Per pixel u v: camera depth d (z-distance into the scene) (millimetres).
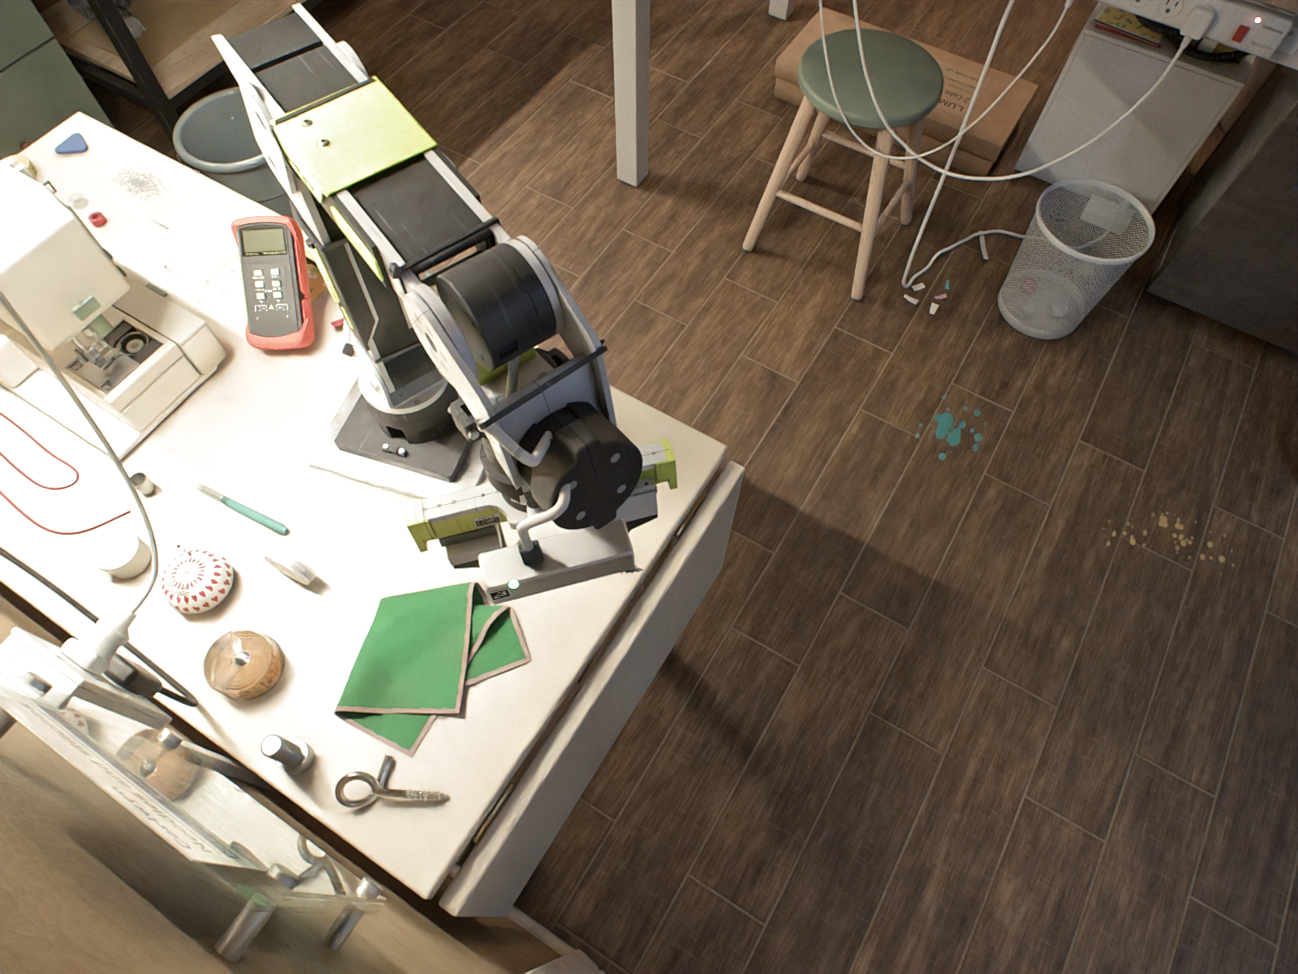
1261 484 1765
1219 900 1379
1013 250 2079
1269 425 1838
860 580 1648
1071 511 1728
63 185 1111
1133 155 2025
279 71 492
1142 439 1816
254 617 825
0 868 281
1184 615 1621
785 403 1849
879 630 1599
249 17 2141
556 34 2475
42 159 1135
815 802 1448
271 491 892
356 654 808
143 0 2172
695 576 1007
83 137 1157
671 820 1431
